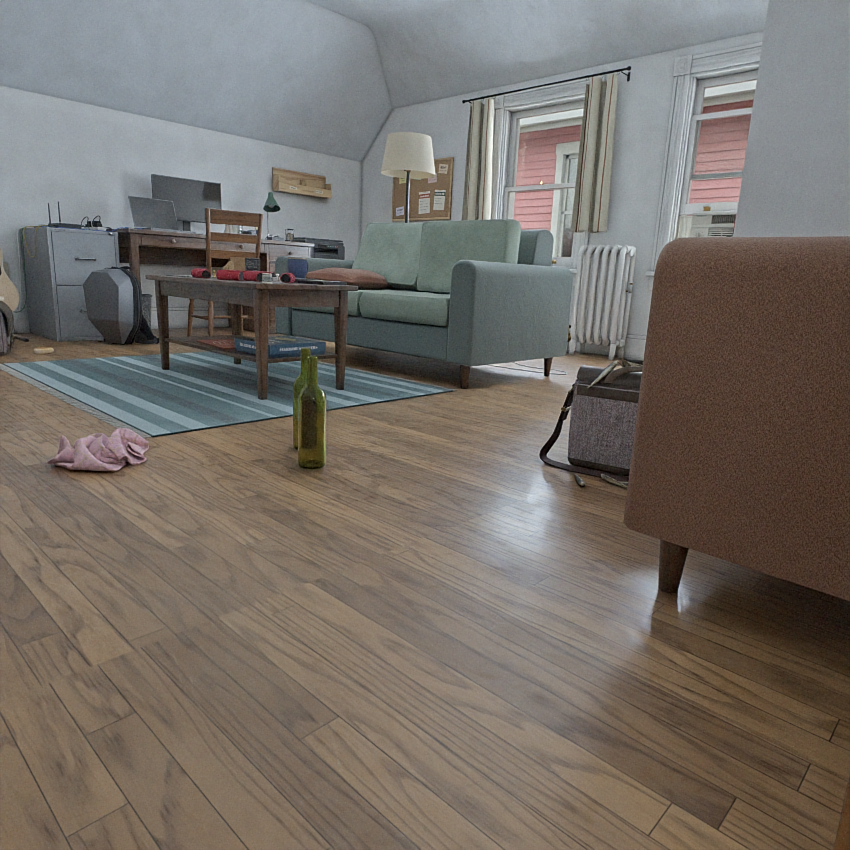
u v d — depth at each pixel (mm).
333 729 728
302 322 3756
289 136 5515
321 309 3597
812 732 759
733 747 728
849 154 2080
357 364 3619
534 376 3475
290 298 2502
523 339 3147
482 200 5091
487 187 5061
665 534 1009
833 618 1029
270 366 3358
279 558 1151
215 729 719
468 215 5169
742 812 638
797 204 2203
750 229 2317
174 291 2892
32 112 4187
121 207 4699
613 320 4319
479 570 1140
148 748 686
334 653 872
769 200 2261
